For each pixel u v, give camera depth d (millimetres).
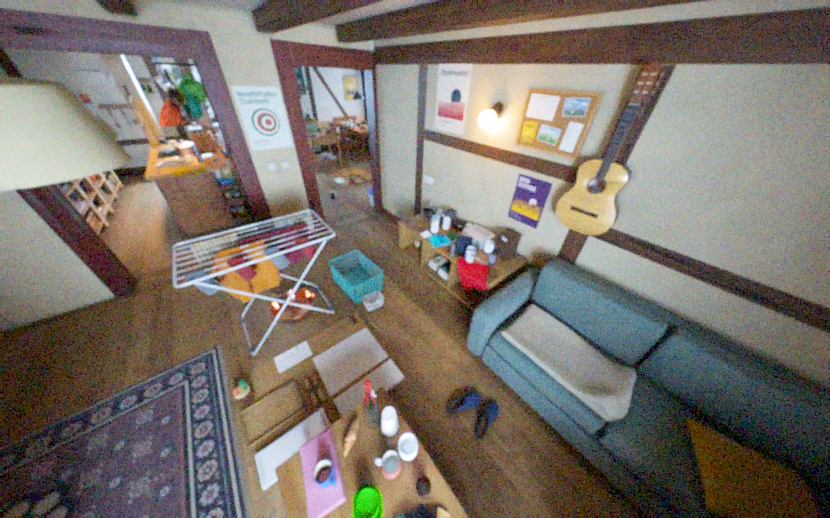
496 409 1746
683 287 1521
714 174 1276
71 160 554
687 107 1270
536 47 1692
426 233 2535
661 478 1187
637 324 1504
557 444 1635
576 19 1486
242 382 1670
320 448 1202
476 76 2101
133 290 2573
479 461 1545
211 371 1924
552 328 1810
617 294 1633
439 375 1982
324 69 6681
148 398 1751
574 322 1823
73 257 2196
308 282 2793
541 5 1218
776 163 1125
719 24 1117
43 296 2187
